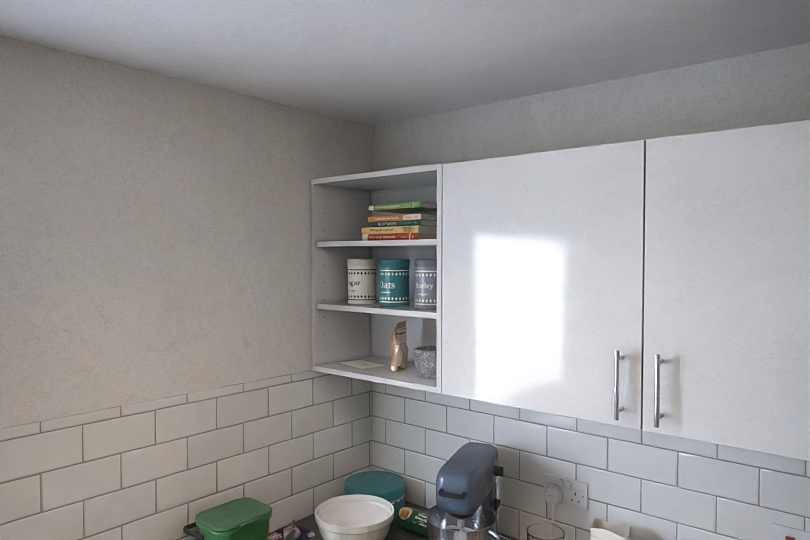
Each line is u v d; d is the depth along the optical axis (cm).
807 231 122.9
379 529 189.0
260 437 204.6
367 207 240.7
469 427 216.0
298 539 204.0
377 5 127.5
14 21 136.4
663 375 141.6
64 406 157.5
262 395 205.1
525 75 176.6
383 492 216.2
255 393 202.8
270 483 208.3
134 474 171.4
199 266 186.7
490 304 171.7
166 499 179.0
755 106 157.1
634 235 145.3
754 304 129.3
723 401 133.5
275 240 208.9
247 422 200.6
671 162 139.5
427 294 197.7
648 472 175.9
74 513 159.2
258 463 204.2
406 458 235.3
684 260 138.1
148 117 173.4
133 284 170.9
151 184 174.4
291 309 214.9
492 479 187.6
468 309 176.6
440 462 224.7
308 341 221.2
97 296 163.4
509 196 167.1
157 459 176.6
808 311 123.1
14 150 147.7
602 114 183.3
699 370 136.6
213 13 131.8
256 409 203.3
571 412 156.6
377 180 208.6
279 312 210.8
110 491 166.4
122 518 169.0
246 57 161.0
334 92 195.2
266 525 181.6
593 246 151.9
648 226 143.1
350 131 235.7
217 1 125.6
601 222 150.5
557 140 192.9
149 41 149.0
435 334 222.5
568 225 156.1
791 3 126.2
